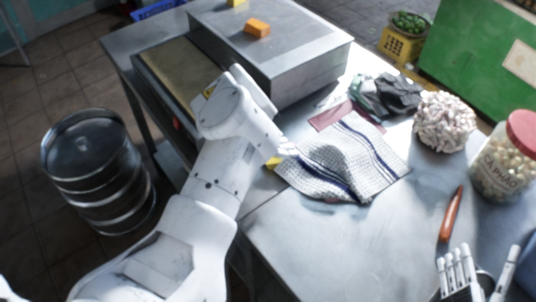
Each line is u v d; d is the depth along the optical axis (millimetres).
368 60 1061
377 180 767
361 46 2627
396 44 2673
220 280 378
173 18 1204
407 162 805
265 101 506
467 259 546
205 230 370
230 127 405
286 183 762
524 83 1744
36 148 1907
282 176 756
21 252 1481
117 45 1095
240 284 1458
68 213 1640
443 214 715
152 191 1647
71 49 2574
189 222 370
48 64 2450
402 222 703
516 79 1777
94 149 1287
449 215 687
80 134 1338
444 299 535
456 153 827
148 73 889
